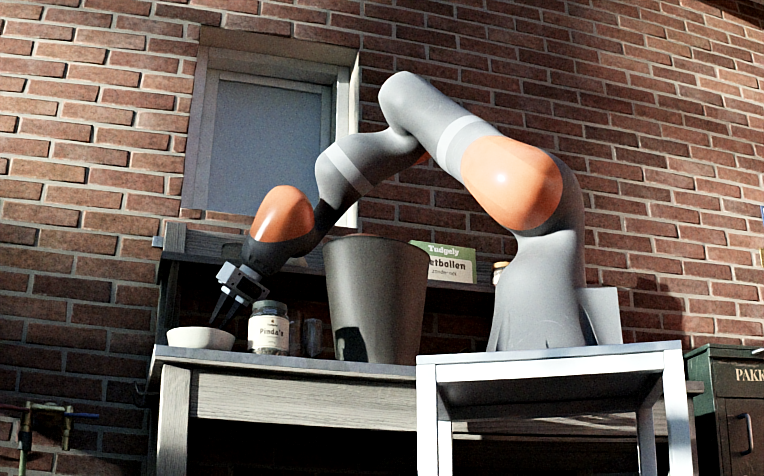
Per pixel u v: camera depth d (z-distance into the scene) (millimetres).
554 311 1483
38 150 2259
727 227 2890
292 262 2210
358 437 2232
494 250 2565
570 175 1630
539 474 2343
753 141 3096
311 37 2657
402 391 1744
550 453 1971
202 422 2127
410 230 2506
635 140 2901
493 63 2834
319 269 2153
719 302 2757
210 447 2109
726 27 3302
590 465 2208
